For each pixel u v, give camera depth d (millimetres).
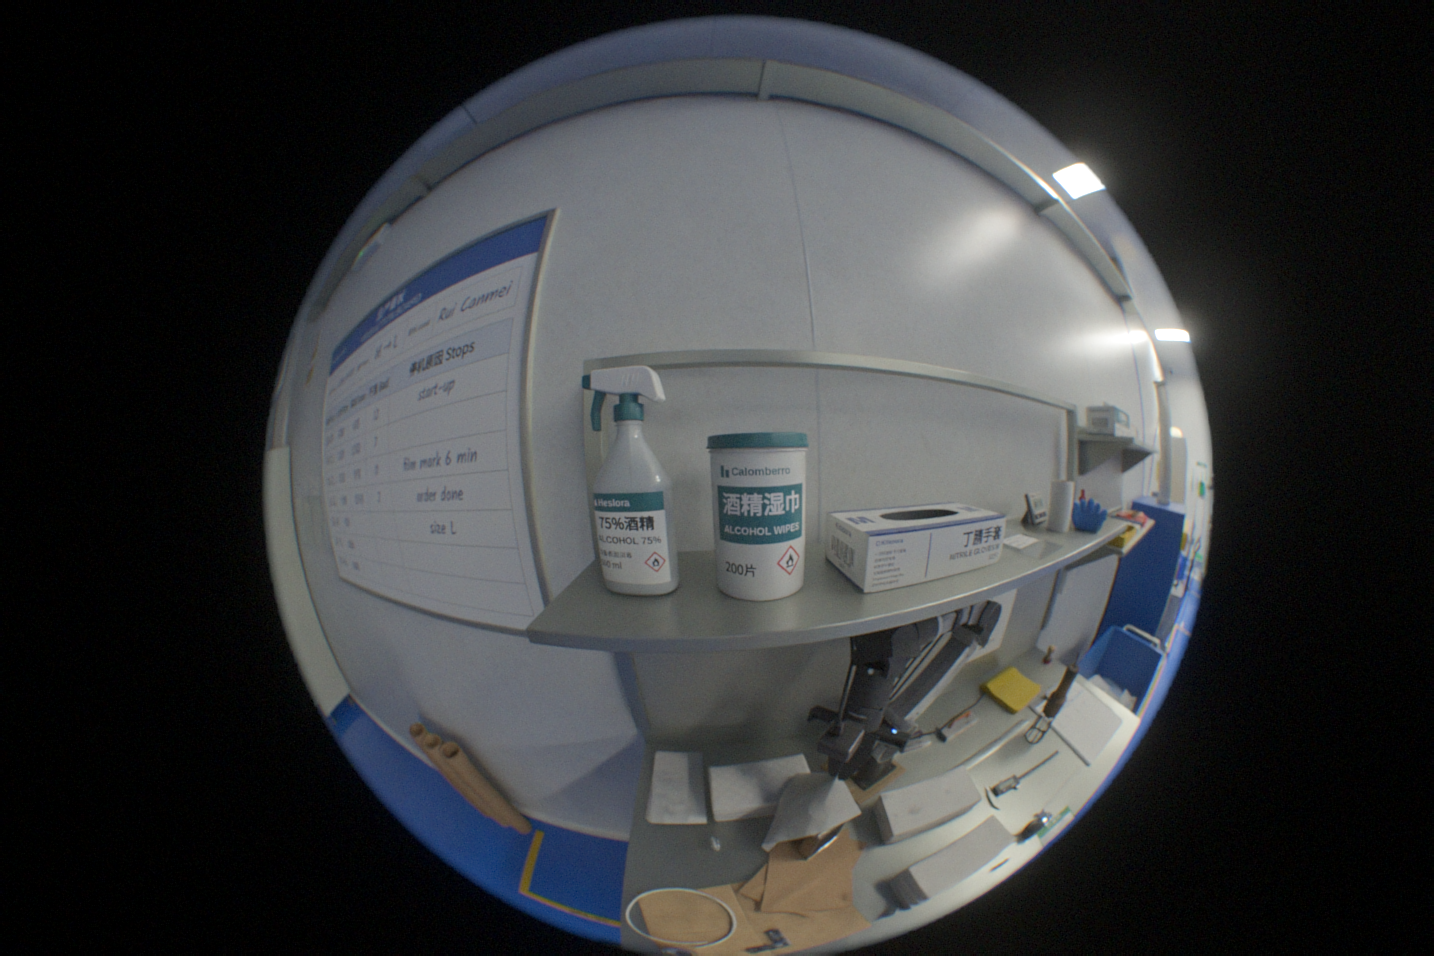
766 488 291
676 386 474
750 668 497
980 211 456
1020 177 325
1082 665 547
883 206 448
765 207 437
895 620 258
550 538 487
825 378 491
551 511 481
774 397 489
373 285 313
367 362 360
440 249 359
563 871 335
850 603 287
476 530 461
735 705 507
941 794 261
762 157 413
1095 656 573
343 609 430
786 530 302
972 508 375
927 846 183
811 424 499
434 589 464
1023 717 379
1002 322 504
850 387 496
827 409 498
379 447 405
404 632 476
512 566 476
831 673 514
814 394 493
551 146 344
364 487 407
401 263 332
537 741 547
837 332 482
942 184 440
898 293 479
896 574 304
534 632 231
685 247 440
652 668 482
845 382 494
